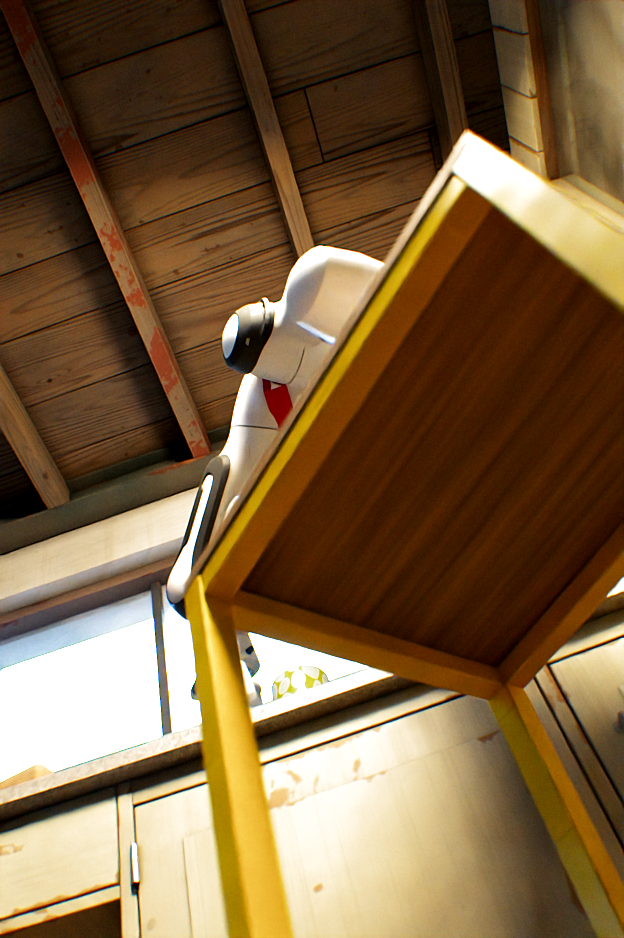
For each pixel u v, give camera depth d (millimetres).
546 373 696
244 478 1322
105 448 2488
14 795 1049
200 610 707
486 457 733
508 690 864
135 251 2178
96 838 999
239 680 654
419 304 606
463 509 761
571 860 720
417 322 646
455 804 911
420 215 601
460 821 894
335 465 705
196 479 2464
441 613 831
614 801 867
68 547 2419
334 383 634
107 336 2294
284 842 929
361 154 2154
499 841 864
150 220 2141
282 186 2041
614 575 812
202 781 1027
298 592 777
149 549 2321
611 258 405
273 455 688
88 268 2177
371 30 1986
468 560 798
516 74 1881
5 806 1043
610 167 2251
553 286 651
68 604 2321
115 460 2518
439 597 818
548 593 848
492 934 791
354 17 1962
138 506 2485
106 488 2429
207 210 2156
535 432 729
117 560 2320
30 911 943
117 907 937
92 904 930
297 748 1030
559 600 846
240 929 488
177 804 1009
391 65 2042
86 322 2259
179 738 1056
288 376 1298
